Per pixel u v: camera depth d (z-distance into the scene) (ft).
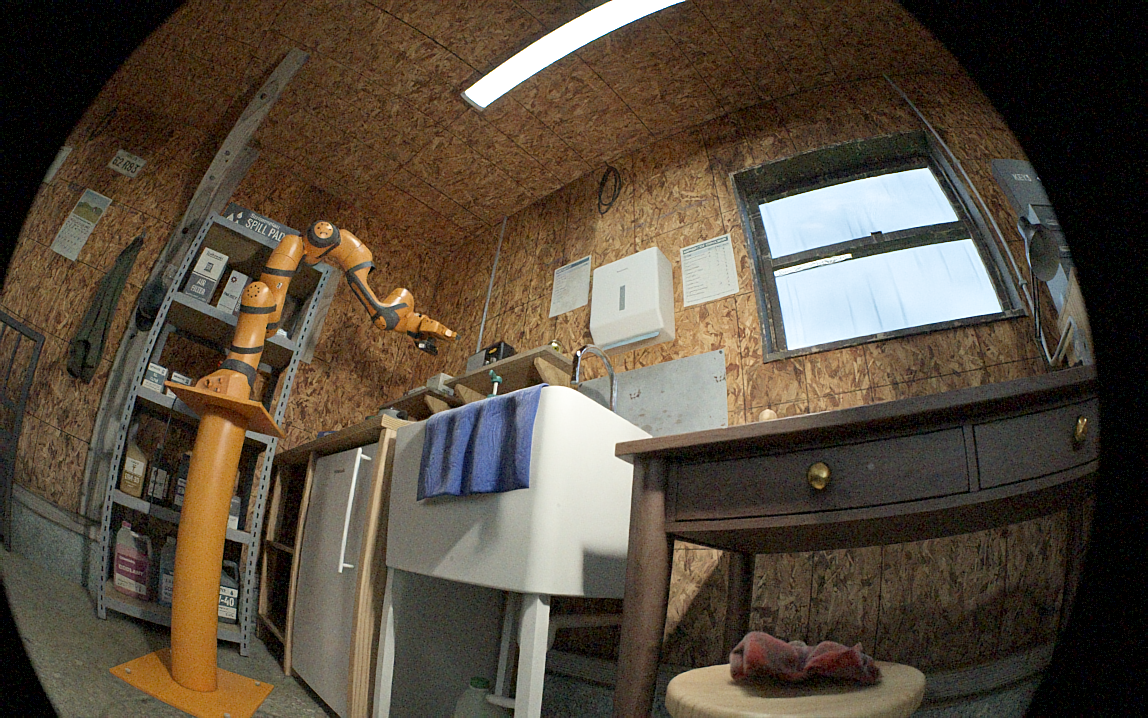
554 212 7.417
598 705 3.773
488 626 4.482
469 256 9.043
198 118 4.900
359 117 5.898
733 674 1.241
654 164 6.041
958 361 2.608
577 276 6.429
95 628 2.478
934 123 2.691
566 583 2.383
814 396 3.654
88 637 2.164
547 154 6.791
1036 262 1.189
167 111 4.329
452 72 5.123
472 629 4.325
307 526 4.737
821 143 4.027
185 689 2.520
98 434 4.065
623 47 4.473
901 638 2.431
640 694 1.825
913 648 2.311
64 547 3.165
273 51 4.035
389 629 3.175
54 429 3.423
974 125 2.116
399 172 7.308
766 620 3.369
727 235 4.793
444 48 4.651
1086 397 0.579
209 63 3.697
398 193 7.873
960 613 2.083
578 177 7.254
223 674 3.340
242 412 3.481
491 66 5.022
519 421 2.521
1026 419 0.922
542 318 6.691
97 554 3.677
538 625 2.250
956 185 2.702
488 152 6.828
